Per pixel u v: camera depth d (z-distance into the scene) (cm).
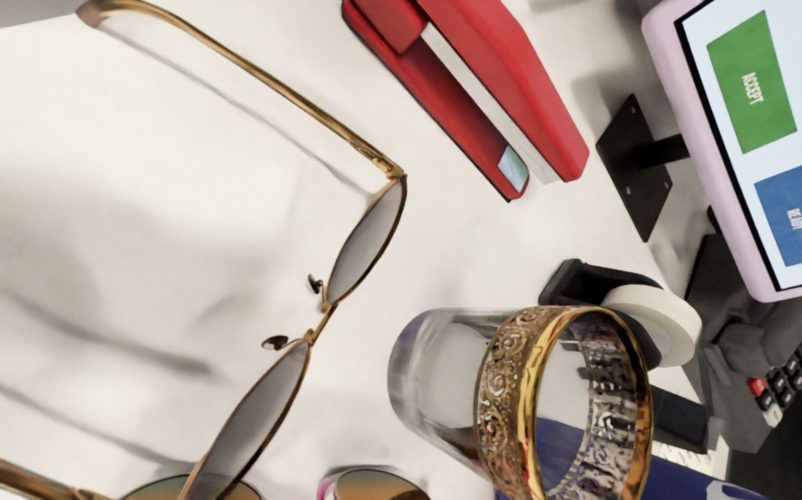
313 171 16.1
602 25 33.6
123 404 11.7
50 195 11.2
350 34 17.9
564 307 12.2
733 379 33.9
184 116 13.4
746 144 24.1
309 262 15.6
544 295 23.7
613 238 31.1
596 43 32.7
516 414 10.0
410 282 18.5
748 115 23.3
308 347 11.7
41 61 11.5
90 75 12.1
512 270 23.1
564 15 29.9
